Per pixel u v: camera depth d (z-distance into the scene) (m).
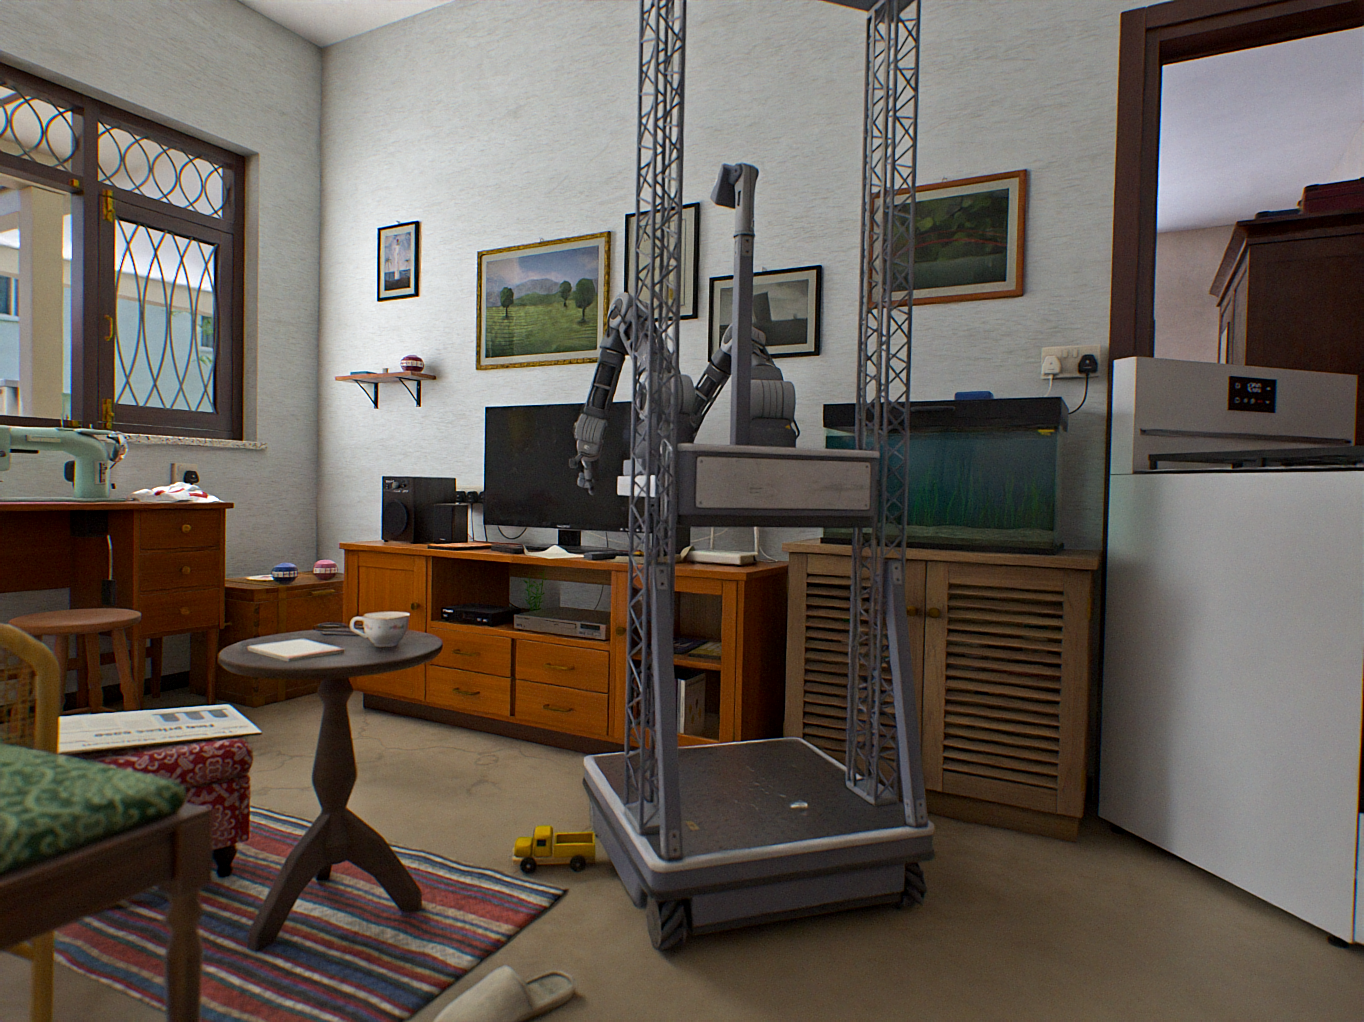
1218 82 3.896
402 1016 1.283
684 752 2.048
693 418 2.433
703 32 2.826
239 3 3.409
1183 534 1.872
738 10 2.763
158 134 3.233
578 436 2.188
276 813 2.053
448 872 1.761
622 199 2.991
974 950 1.513
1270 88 3.942
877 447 1.733
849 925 1.591
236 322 3.538
